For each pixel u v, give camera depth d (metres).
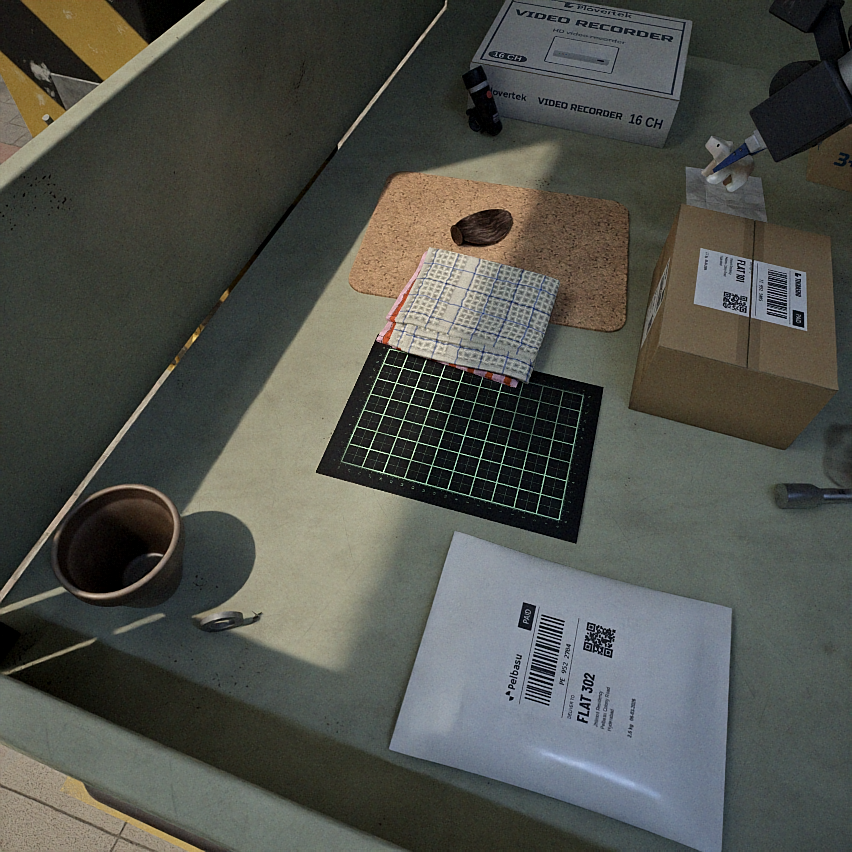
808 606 0.664
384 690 0.610
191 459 0.747
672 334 0.712
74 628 0.635
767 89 1.244
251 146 0.845
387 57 1.182
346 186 1.039
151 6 0.739
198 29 0.681
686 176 1.076
